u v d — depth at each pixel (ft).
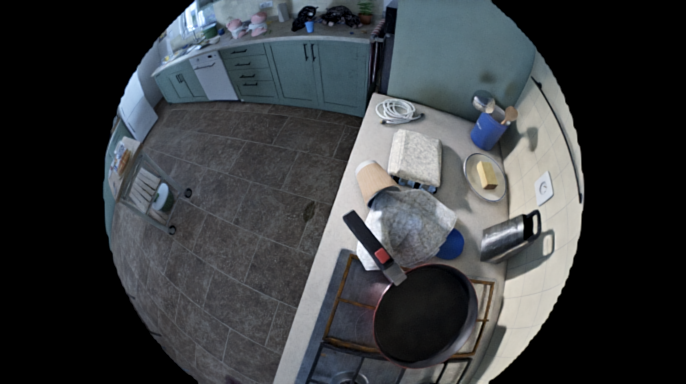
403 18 1.586
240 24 4.096
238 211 5.175
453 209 1.916
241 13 4.789
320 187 5.440
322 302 1.561
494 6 0.739
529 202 1.476
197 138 6.574
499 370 0.639
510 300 1.282
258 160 5.905
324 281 1.660
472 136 2.302
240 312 3.965
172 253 4.546
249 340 3.633
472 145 2.292
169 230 4.561
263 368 3.277
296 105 6.887
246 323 3.843
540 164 1.335
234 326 3.773
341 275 1.663
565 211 0.832
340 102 6.049
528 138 1.582
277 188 5.459
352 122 6.464
